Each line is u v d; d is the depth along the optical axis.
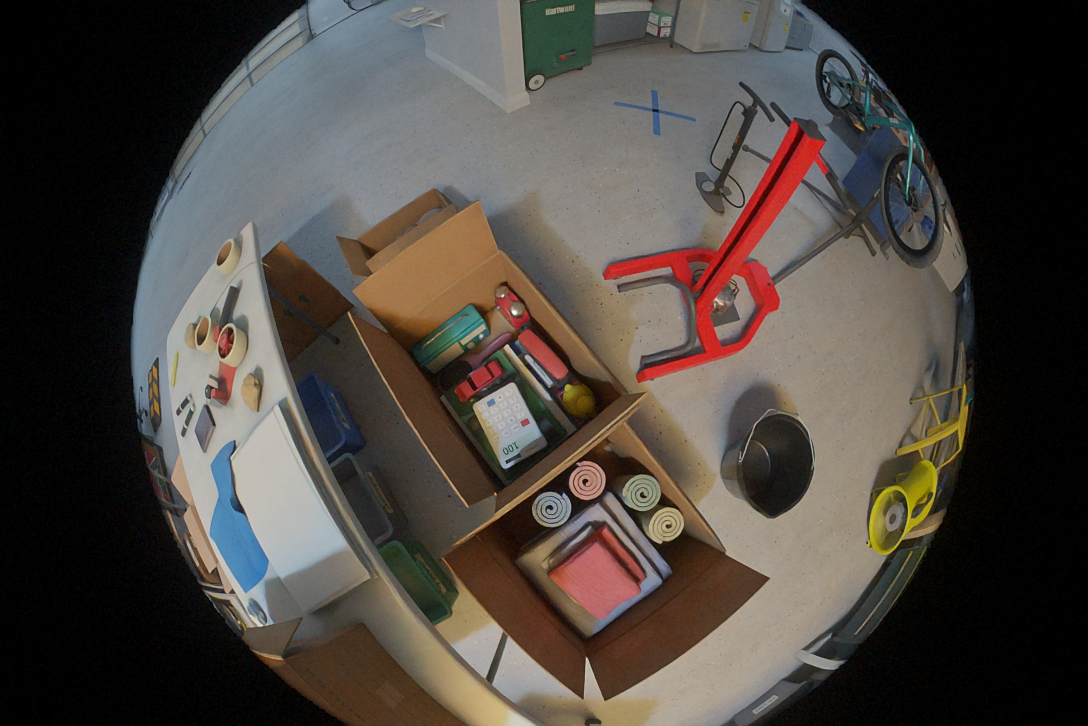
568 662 0.662
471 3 1.261
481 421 0.768
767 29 2.046
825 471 1.282
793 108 2.058
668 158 1.765
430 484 1.301
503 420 0.763
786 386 1.402
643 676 0.566
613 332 1.474
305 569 0.508
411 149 1.805
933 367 1.406
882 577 0.926
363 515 1.222
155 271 1.752
